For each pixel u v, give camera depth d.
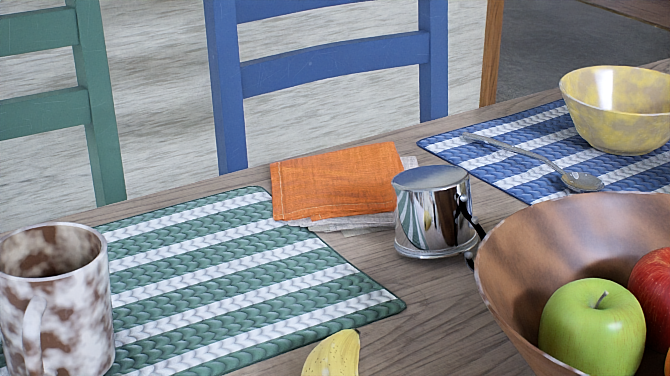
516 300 0.759
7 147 2.130
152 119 2.299
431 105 1.663
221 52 1.442
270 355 0.763
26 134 1.362
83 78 1.384
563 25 4.004
